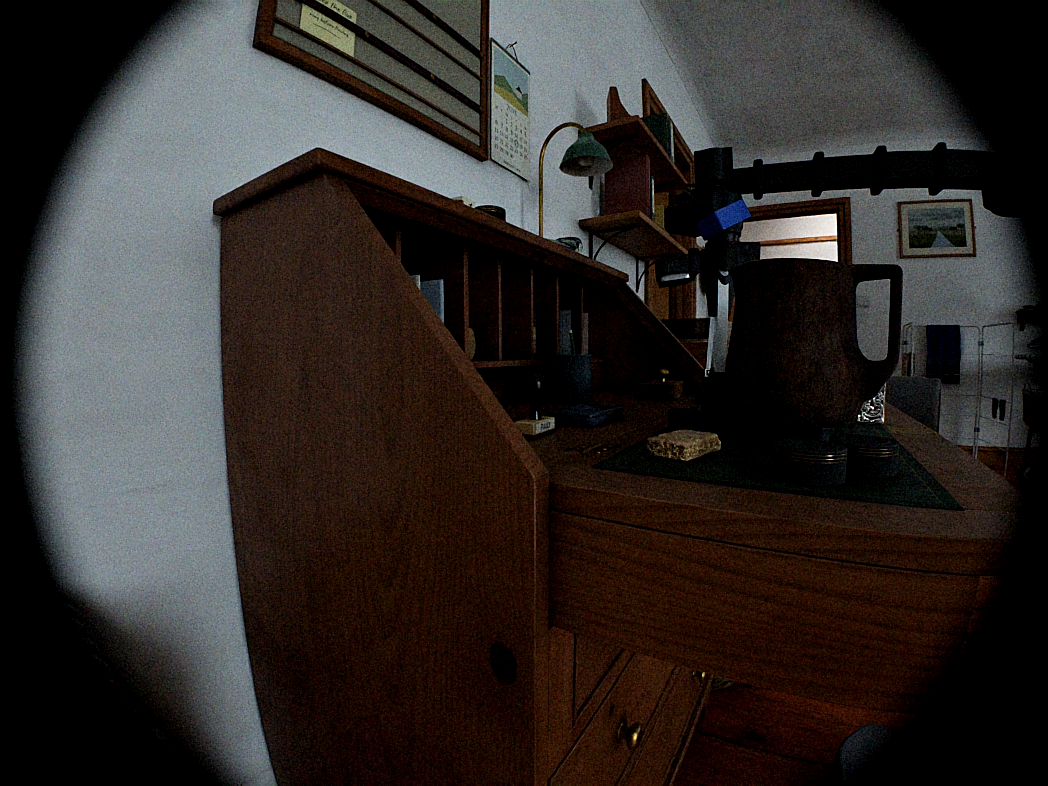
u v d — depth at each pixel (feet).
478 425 1.051
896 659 0.682
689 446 1.220
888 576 0.694
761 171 2.026
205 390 1.764
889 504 0.821
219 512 1.813
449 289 2.172
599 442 1.489
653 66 6.930
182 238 1.659
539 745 1.032
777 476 1.032
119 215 1.454
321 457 1.389
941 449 1.266
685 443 1.210
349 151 2.314
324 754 1.549
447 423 1.102
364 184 1.452
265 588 1.659
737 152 12.286
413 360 1.153
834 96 9.117
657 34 7.175
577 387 2.630
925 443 1.365
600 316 3.604
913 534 0.675
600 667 1.367
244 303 1.612
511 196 3.614
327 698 1.487
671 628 0.902
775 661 0.795
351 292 1.271
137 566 1.526
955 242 9.702
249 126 1.851
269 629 1.674
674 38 7.615
